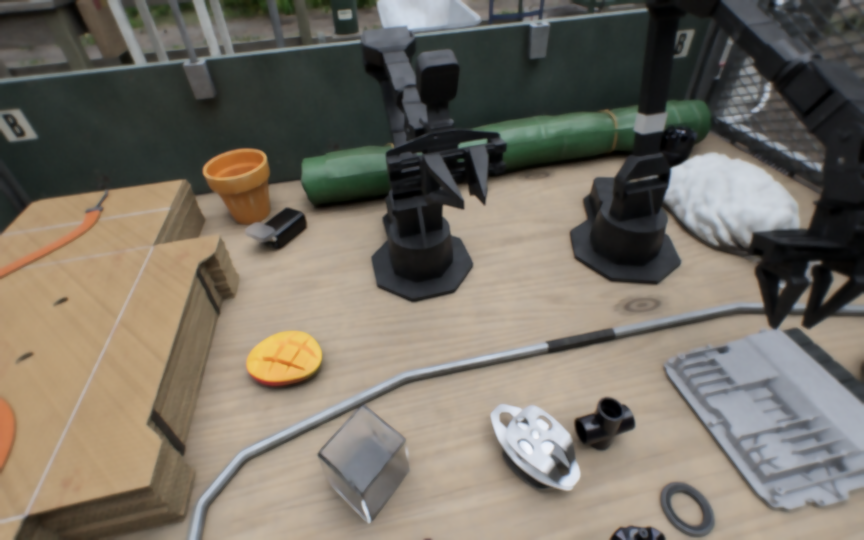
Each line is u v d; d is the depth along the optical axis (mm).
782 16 975
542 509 489
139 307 623
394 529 482
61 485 429
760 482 491
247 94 970
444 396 608
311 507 505
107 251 735
